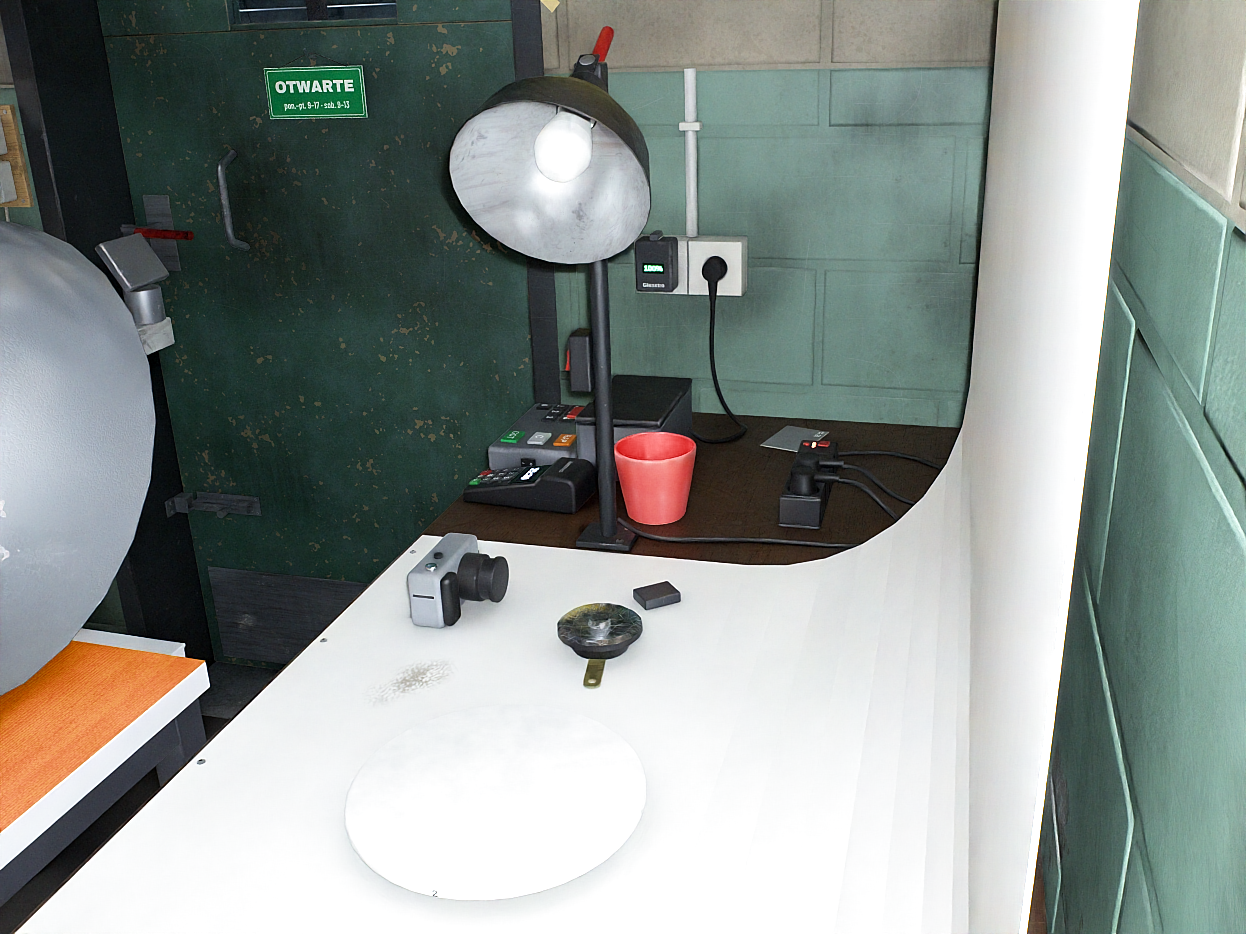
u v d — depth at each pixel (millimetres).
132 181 2287
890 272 1768
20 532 401
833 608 1218
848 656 1095
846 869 789
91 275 459
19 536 401
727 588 1335
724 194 1794
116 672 1230
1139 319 664
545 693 1140
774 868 851
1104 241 222
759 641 1212
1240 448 414
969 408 1177
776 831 894
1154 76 652
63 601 426
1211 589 444
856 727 959
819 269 1797
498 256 2135
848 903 751
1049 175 363
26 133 2089
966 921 521
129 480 435
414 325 2232
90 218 2205
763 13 1683
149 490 2430
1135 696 583
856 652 1090
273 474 2449
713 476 1660
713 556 1417
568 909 862
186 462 2500
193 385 2423
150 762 1187
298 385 2353
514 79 2009
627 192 1234
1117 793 613
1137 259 678
